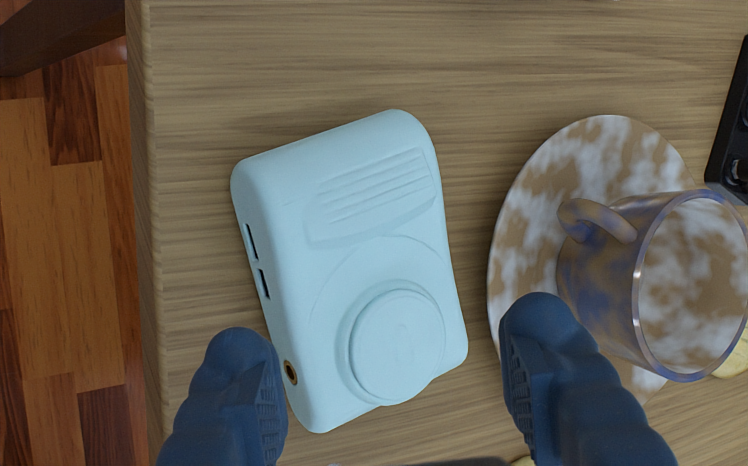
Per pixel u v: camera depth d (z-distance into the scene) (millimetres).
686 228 401
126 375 1102
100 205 1089
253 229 333
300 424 365
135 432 1106
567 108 423
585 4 428
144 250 350
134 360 1106
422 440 390
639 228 357
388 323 335
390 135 341
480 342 402
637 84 443
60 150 1069
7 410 1042
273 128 360
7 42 858
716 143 466
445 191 394
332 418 336
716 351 375
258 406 213
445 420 395
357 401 340
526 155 413
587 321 379
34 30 731
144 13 339
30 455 1052
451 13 395
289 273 323
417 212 341
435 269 353
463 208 398
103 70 1090
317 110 368
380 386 334
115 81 1096
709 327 388
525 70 412
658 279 416
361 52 376
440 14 393
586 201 357
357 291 338
